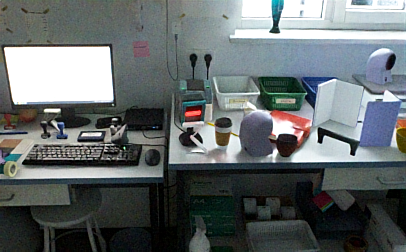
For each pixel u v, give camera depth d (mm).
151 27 1838
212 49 1888
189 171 1382
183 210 1446
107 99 1770
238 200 2283
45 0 1762
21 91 1715
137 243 1941
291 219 1918
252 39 1838
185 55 1903
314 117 1601
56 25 1811
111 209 2261
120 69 1915
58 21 1804
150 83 1954
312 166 1366
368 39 1869
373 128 1442
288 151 1359
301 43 1860
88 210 1719
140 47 1874
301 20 2012
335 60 1956
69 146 1584
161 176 1442
